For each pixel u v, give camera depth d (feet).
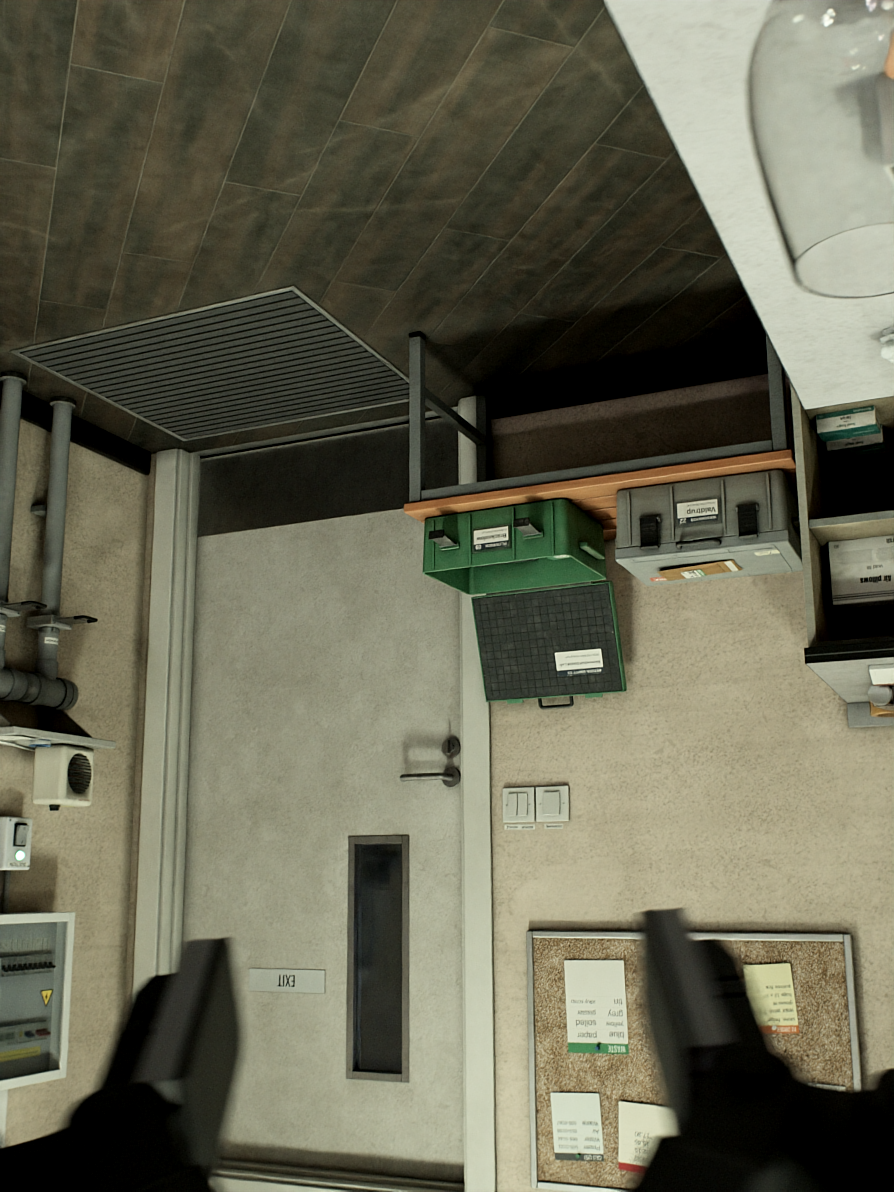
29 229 8.379
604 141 7.423
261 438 12.333
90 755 10.717
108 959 11.502
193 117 7.166
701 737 9.892
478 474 11.007
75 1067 10.985
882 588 8.118
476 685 10.729
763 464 8.603
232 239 8.524
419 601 11.462
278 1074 11.150
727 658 9.925
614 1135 9.553
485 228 8.401
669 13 2.172
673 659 10.105
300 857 11.471
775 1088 0.509
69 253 8.700
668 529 8.897
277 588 12.132
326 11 6.302
